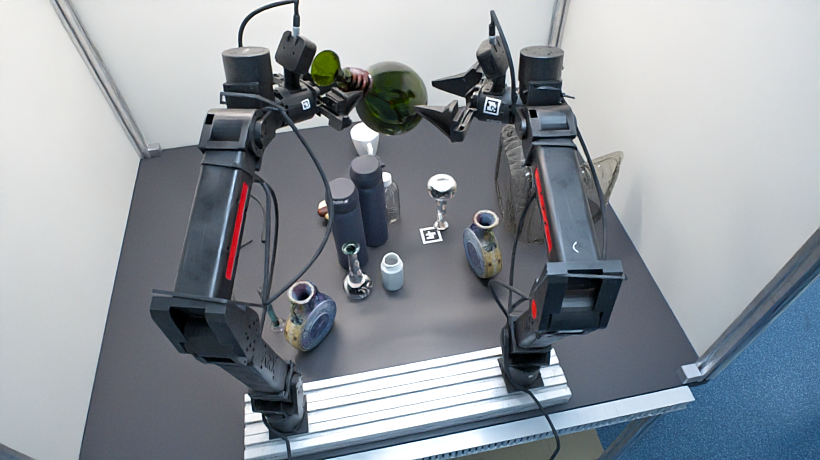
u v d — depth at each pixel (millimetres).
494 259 1072
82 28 1158
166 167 1418
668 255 1071
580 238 602
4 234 834
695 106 913
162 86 1318
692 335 1032
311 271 1183
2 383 774
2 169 854
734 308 897
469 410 929
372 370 1026
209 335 598
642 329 1065
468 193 1322
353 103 814
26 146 930
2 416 762
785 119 728
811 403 1830
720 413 1821
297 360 1045
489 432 946
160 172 1407
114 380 1028
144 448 942
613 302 601
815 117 679
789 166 734
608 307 607
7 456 725
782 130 736
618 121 1181
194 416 977
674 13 926
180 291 560
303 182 1365
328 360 1043
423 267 1180
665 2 946
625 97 1135
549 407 969
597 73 1240
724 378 1901
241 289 1157
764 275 815
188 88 1336
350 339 1071
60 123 1057
